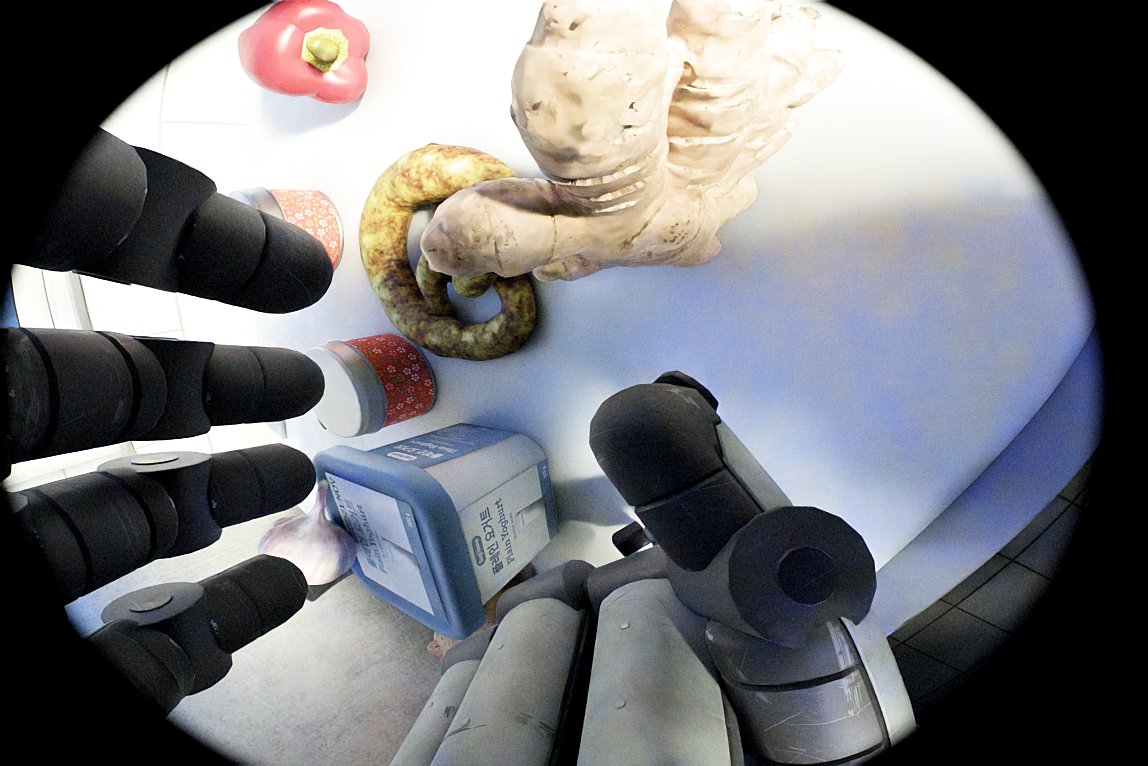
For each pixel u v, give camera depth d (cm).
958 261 14.0
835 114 14.4
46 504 7.0
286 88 23.9
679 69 8.1
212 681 9.5
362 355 30.2
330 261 8.9
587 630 12.5
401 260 29.7
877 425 17.4
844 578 7.7
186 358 8.9
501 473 25.4
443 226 12.1
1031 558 79.6
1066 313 12.3
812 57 9.9
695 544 8.3
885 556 18.9
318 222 32.5
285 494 12.5
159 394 8.1
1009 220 12.5
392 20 24.1
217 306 59.1
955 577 18.5
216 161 49.0
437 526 20.8
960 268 14.0
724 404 21.0
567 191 10.6
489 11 20.4
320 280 8.6
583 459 27.5
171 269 6.4
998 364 14.2
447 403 33.7
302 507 63.5
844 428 18.2
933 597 19.4
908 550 19.5
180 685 8.4
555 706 9.7
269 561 12.3
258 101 35.6
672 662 8.8
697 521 8.3
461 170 22.3
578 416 26.6
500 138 23.0
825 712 6.8
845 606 7.5
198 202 6.4
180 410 8.9
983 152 12.2
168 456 10.9
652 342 22.1
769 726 7.3
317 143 32.4
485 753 8.2
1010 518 16.5
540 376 27.2
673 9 7.5
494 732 8.7
